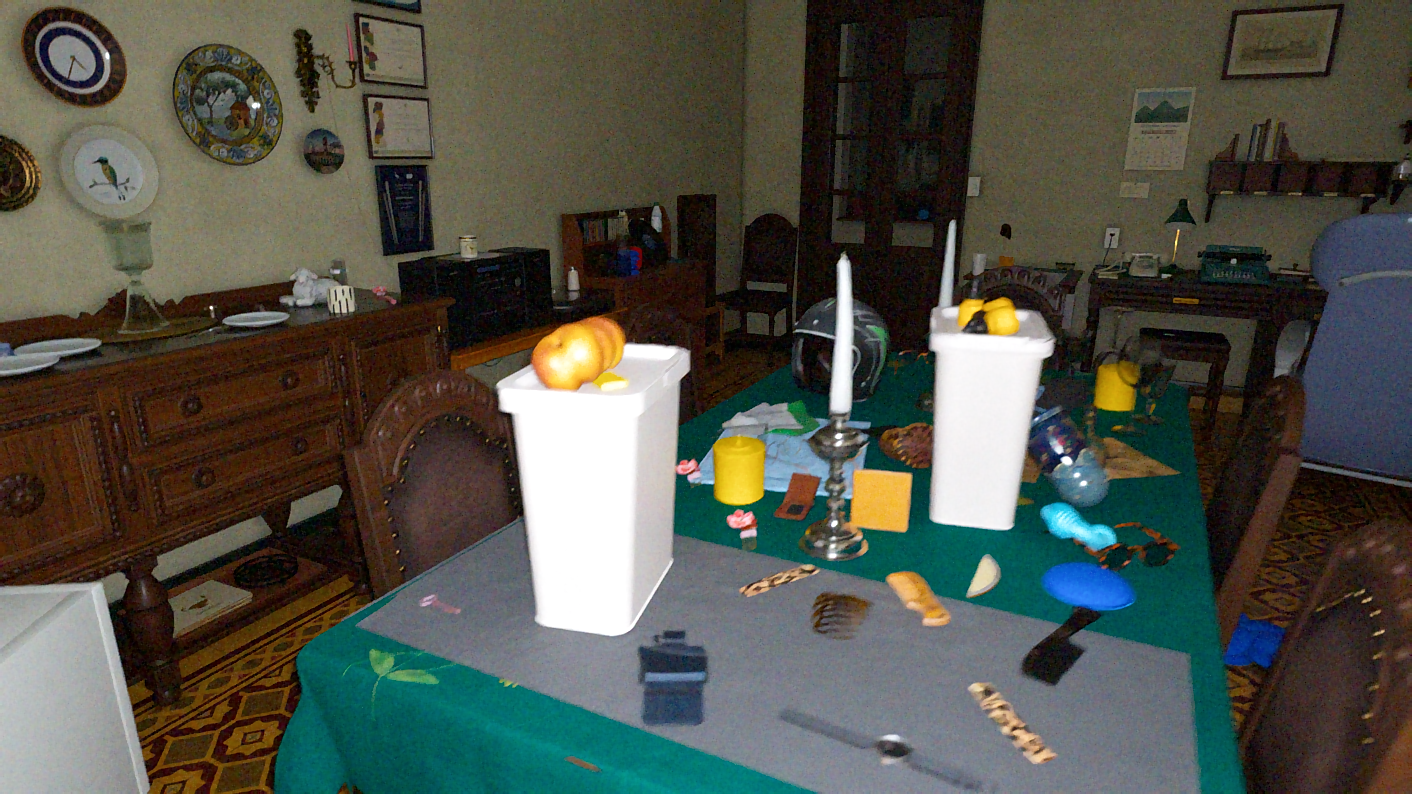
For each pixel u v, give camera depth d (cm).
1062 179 493.6
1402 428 307.2
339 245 297.5
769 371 549.8
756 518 148.2
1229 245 439.3
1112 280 435.2
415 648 108.8
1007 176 507.1
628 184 458.7
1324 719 89.2
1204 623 115.0
